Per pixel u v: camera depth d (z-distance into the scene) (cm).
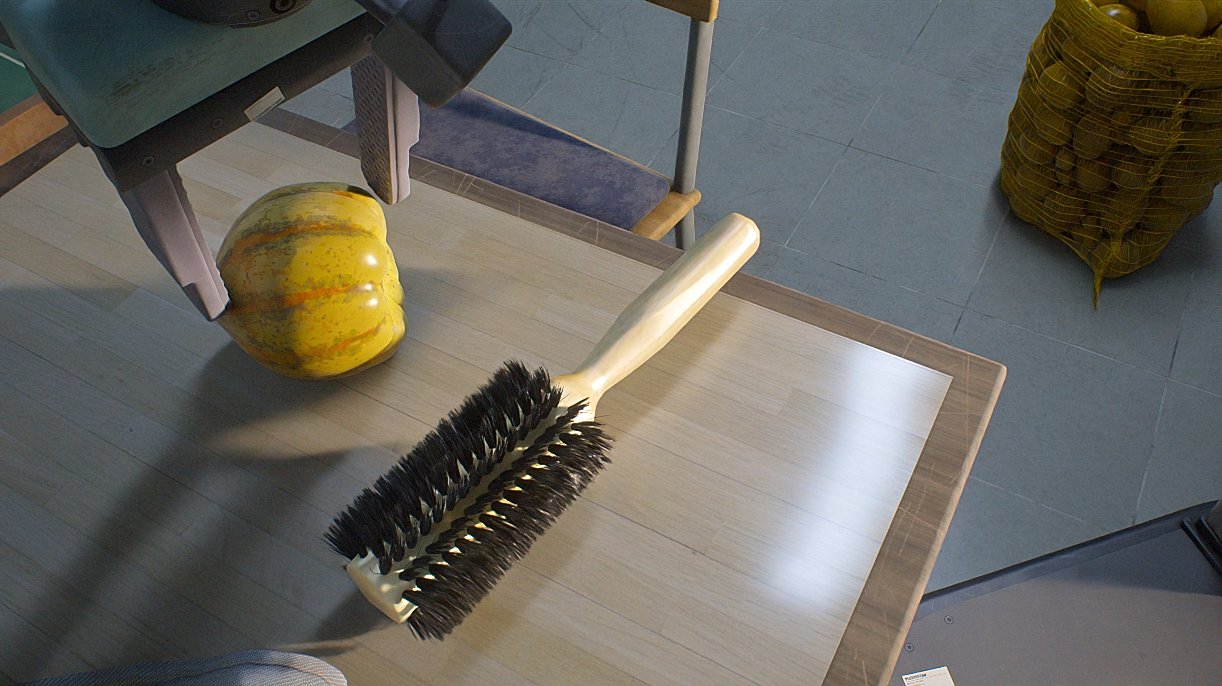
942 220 163.6
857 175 172.1
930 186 169.5
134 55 26.4
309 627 38.9
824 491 42.3
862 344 47.7
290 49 30.2
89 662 38.2
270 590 40.0
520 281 51.4
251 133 60.9
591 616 38.8
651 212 100.6
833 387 46.0
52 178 58.7
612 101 189.2
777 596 39.1
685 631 38.3
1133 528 94.3
